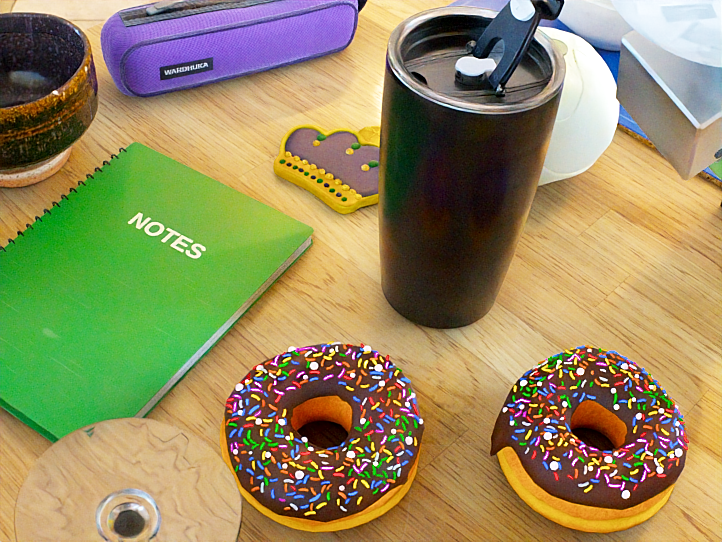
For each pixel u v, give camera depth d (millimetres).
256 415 510
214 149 719
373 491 495
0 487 522
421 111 502
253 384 524
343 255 656
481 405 582
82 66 642
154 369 569
